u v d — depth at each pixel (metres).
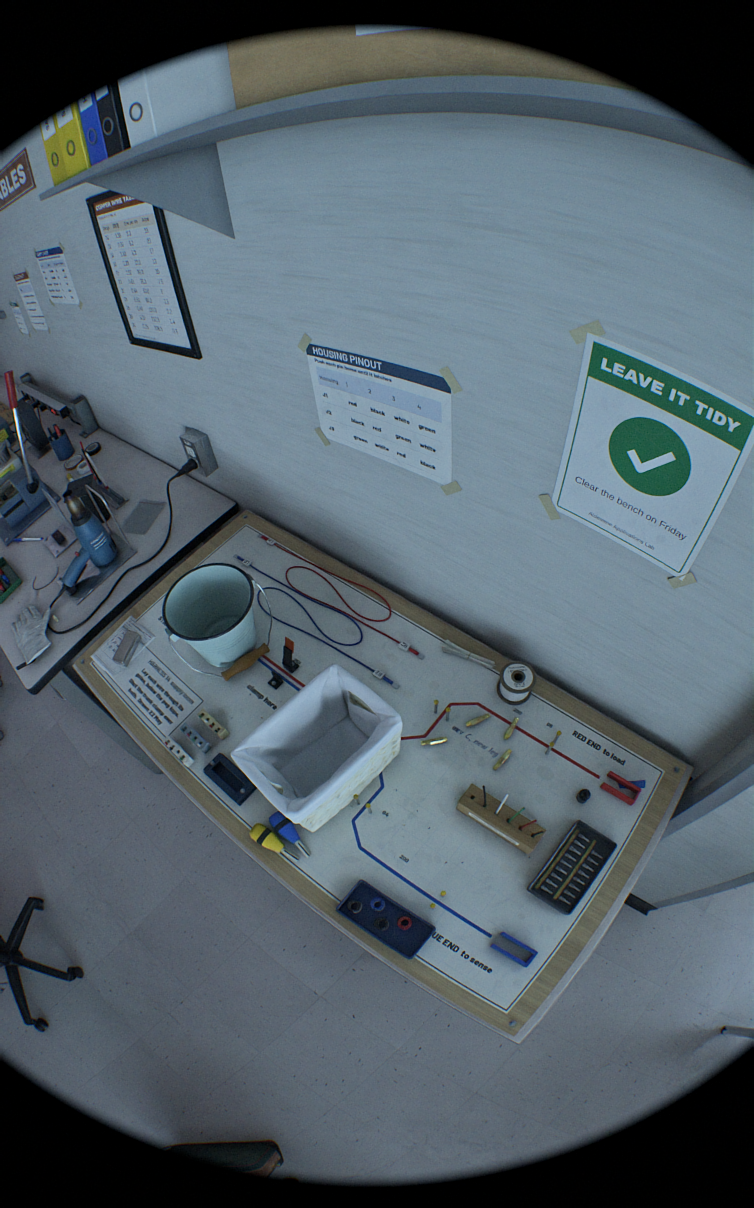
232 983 1.307
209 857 1.584
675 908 1.300
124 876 1.537
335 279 0.649
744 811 0.685
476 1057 1.101
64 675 1.218
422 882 0.771
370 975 1.315
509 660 1.028
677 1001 1.086
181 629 1.005
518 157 0.363
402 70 0.178
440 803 0.852
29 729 1.915
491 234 0.461
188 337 0.963
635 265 0.386
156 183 0.519
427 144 0.403
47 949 1.334
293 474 1.112
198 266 0.791
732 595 0.575
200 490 1.444
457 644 1.040
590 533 0.692
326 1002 1.263
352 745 0.916
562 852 0.768
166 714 0.995
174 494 1.448
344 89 0.179
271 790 0.753
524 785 0.854
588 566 0.737
